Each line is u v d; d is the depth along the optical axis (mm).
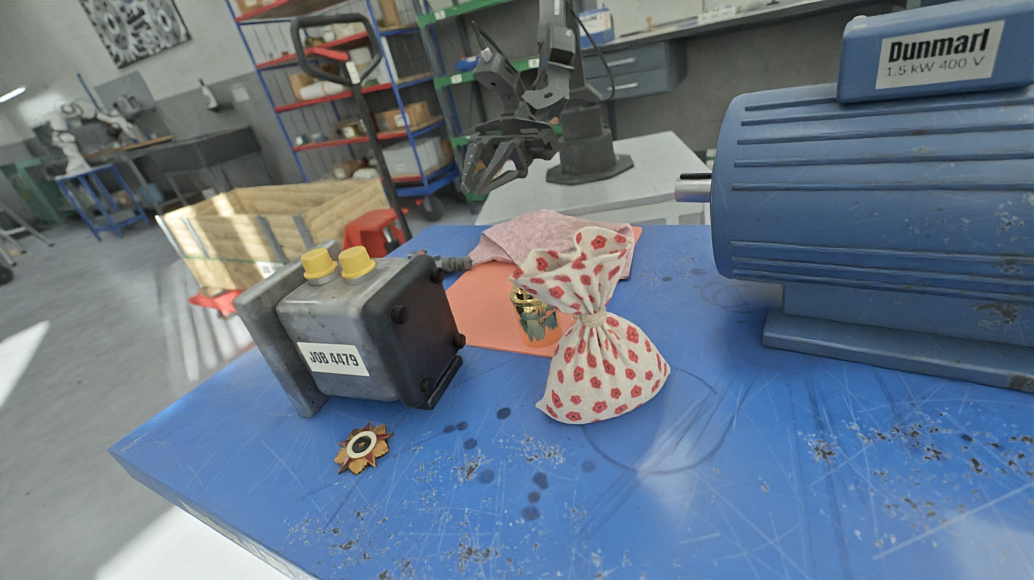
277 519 300
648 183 882
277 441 369
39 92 6287
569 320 431
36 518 1407
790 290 344
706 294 427
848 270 298
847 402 289
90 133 5735
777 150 299
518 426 329
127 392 1979
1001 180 239
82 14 4881
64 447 1711
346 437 356
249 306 333
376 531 277
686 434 293
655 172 933
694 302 419
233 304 333
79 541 1289
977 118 247
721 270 362
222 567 1120
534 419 332
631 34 2338
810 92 313
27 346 2710
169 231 2250
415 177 3012
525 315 387
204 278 2345
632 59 2045
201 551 1174
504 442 318
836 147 281
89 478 1523
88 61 5301
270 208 2453
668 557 229
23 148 7475
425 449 328
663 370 325
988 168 241
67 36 5237
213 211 2434
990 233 246
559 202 892
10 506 1481
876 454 254
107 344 2488
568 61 671
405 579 247
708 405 310
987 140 242
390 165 3174
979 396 273
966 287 273
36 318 3142
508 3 2771
